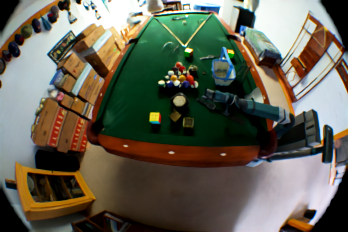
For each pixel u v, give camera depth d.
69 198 0.702
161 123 0.643
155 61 0.904
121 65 0.906
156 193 1.057
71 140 1.140
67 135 1.066
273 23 1.085
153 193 1.060
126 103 0.748
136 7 2.774
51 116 0.817
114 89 0.834
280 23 0.886
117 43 2.135
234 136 0.540
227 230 0.649
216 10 1.598
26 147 0.485
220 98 0.485
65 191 0.732
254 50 1.617
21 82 0.422
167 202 0.989
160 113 0.673
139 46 1.085
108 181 1.168
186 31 1.111
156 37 1.126
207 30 1.083
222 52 0.596
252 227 0.551
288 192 0.605
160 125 0.638
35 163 0.543
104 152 1.370
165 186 1.087
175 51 0.932
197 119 0.621
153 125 0.645
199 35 1.033
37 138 0.578
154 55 0.949
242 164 0.445
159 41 1.066
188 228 0.776
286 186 0.674
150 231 0.691
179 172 1.144
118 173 1.214
